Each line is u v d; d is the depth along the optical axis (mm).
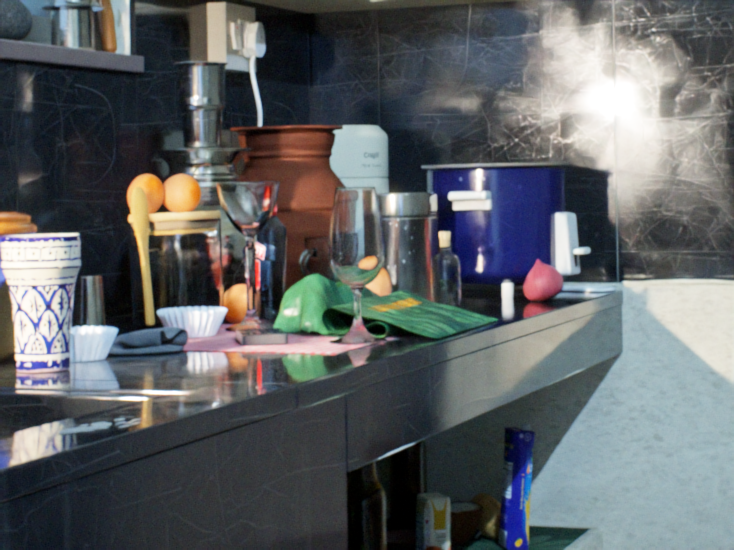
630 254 2770
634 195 2767
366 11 3058
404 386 1836
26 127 2232
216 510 1419
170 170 2384
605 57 2782
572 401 2807
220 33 2714
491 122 2982
